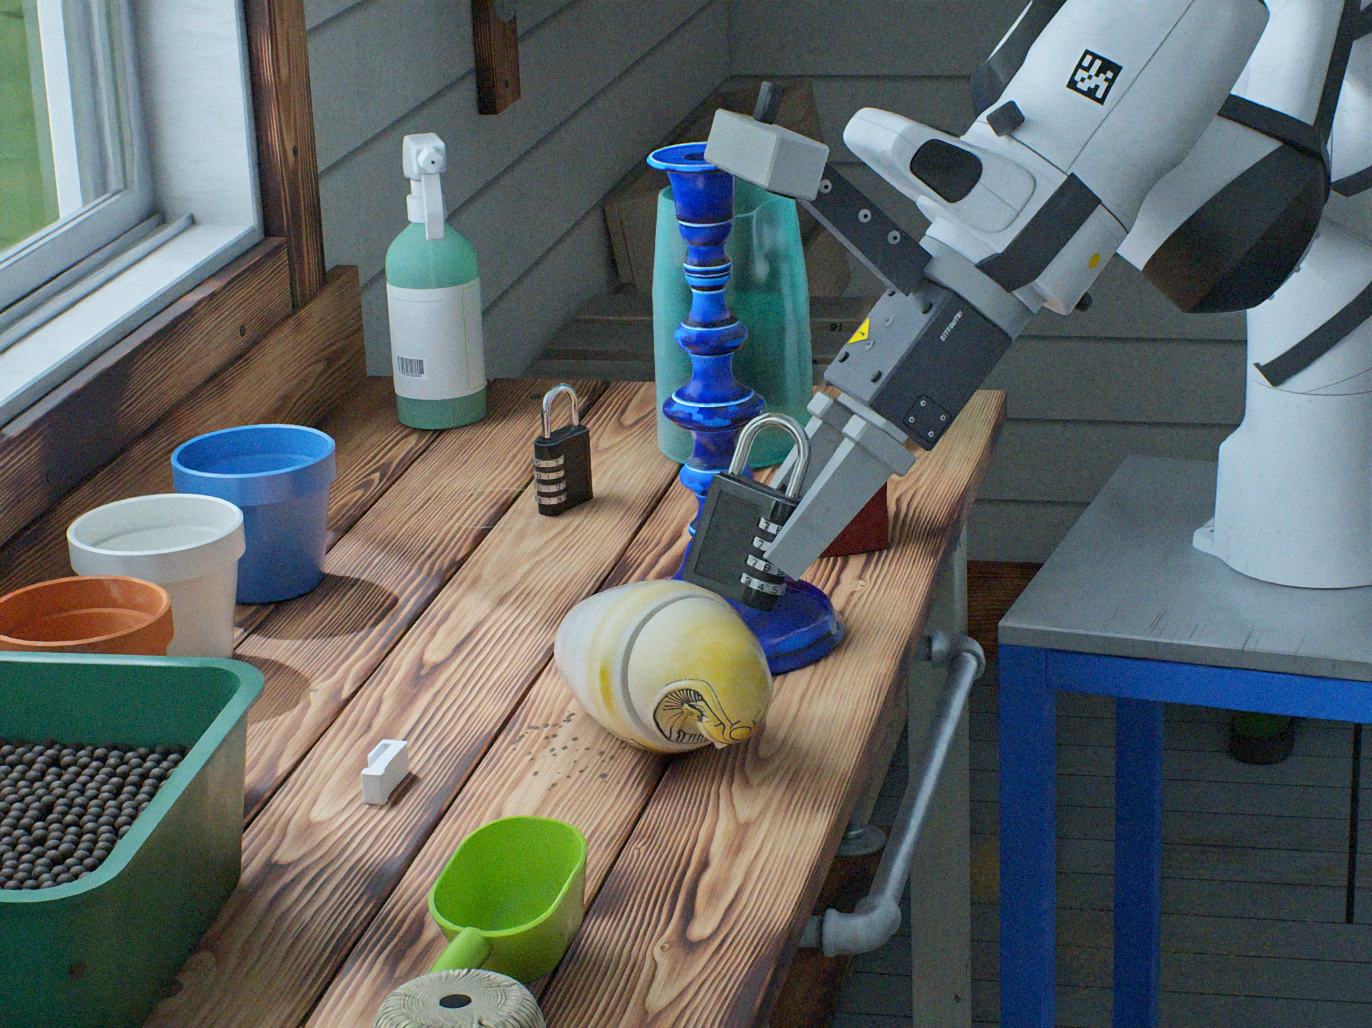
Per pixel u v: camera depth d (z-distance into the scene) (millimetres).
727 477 1356
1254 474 2105
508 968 1368
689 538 1963
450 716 1697
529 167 2889
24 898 1249
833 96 3763
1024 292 1329
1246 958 3146
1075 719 3769
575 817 1562
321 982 1400
